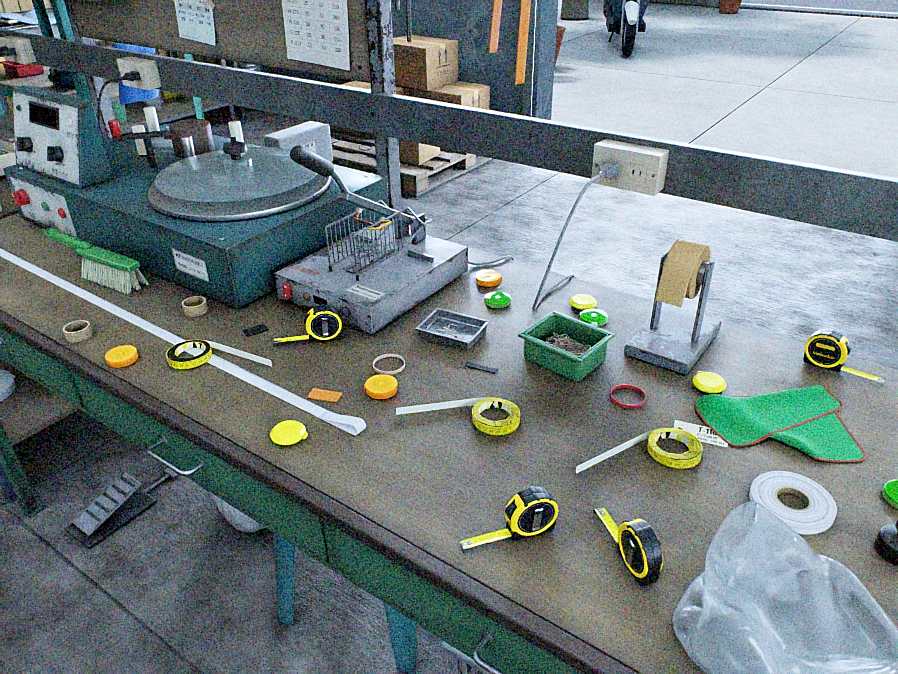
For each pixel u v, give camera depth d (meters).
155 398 1.103
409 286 1.285
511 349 1.202
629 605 0.769
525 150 1.370
